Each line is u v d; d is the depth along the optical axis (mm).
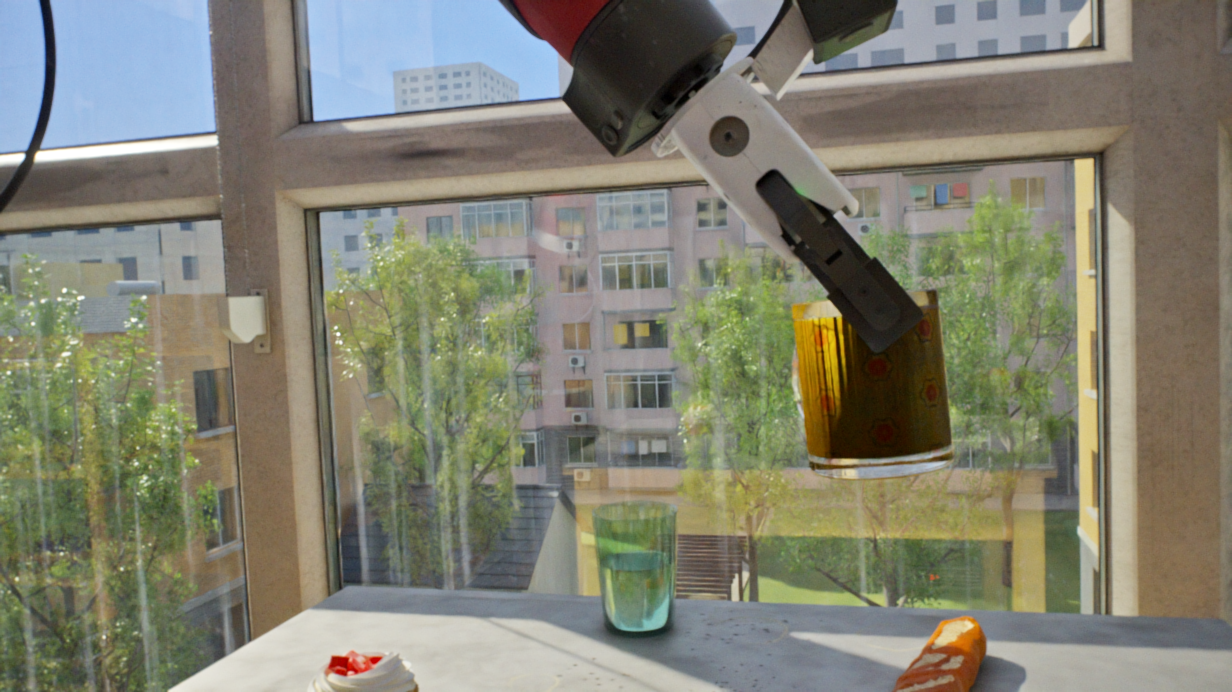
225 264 1202
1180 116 987
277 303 1265
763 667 682
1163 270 1001
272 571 1296
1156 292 1004
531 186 1189
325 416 1312
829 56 545
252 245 1269
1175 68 985
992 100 1031
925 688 570
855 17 491
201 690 683
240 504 1335
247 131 1259
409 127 1202
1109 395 1046
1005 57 1050
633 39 507
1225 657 661
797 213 459
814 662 687
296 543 1283
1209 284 991
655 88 510
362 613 838
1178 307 1000
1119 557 1046
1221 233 988
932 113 1048
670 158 1123
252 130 1257
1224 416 1002
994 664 669
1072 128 1014
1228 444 1011
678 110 559
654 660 704
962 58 1062
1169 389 1007
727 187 499
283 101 1258
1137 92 996
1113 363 1038
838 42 515
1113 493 1049
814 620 773
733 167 496
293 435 1276
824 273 487
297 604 1290
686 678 669
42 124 586
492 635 770
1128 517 1033
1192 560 1013
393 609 846
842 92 1070
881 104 1060
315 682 588
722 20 523
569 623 791
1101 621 741
